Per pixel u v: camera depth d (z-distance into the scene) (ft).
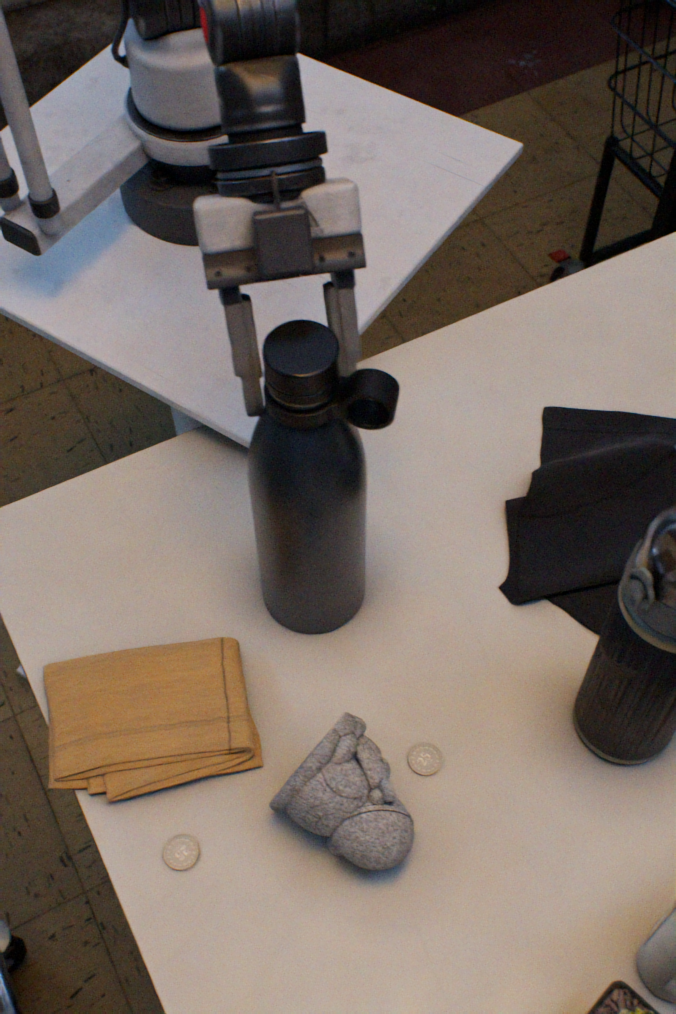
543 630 2.868
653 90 8.475
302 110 2.155
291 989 2.418
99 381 7.052
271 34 2.077
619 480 3.058
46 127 3.794
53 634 2.889
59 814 5.553
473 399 3.281
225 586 2.956
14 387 7.038
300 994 2.413
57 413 6.919
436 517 3.061
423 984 2.419
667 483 3.071
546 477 3.038
